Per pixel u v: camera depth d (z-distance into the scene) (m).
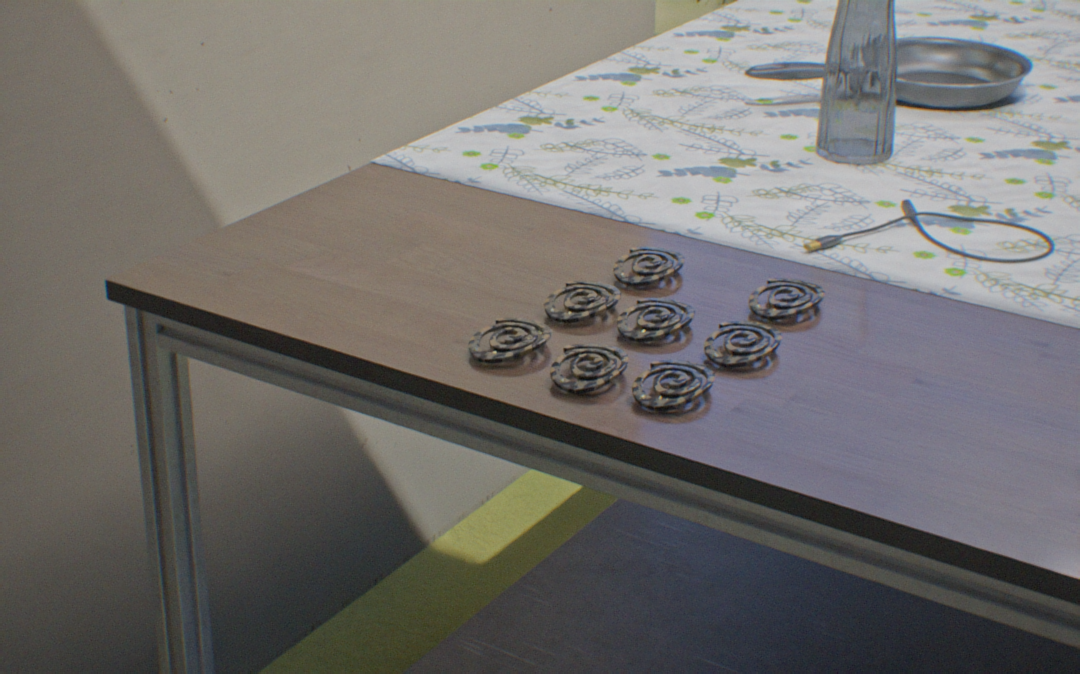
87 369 2.040
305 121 2.270
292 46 2.213
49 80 1.888
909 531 1.187
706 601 2.202
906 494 1.224
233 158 2.168
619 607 2.189
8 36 1.826
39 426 1.996
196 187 2.124
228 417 2.279
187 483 1.658
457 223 1.697
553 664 2.079
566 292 1.520
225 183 2.167
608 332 1.468
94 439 2.077
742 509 1.273
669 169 1.838
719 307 1.516
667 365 1.381
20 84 1.855
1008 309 1.512
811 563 2.284
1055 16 2.418
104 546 2.136
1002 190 1.783
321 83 2.279
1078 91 2.097
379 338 1.456
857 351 1.436
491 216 1.714
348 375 1.438
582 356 1.395
